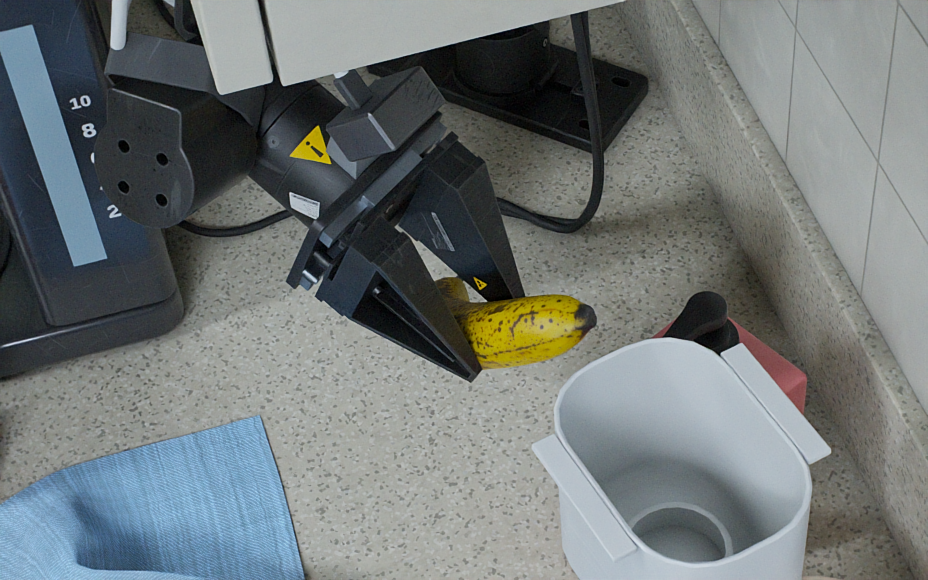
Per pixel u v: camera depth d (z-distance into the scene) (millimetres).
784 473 853
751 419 862
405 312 1016
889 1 907
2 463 1159
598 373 877
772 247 1157
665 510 921
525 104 1309
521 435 1143
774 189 1123
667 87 1296
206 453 1151
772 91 1117
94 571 1041
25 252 1121
